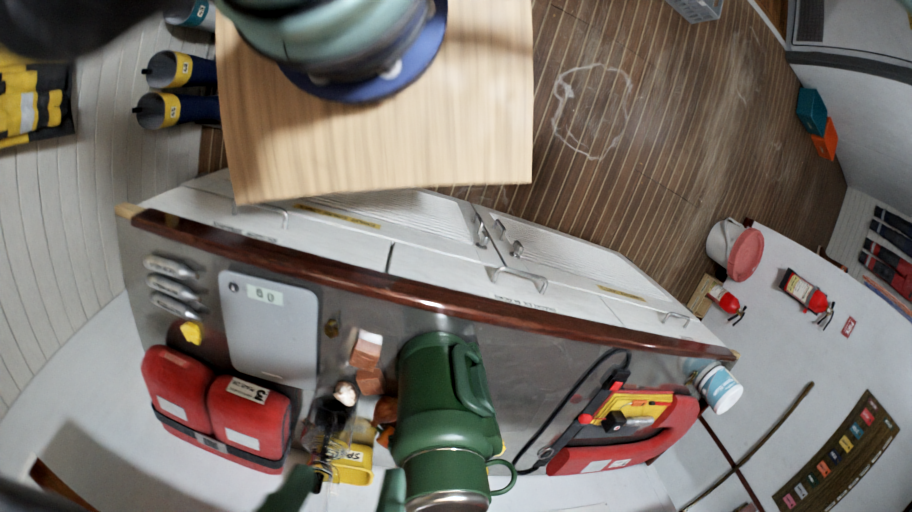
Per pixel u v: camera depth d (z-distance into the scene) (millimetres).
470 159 332
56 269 408
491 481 699
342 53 155
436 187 1239
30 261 302
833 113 895
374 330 469
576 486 724
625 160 1233
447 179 340
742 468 955
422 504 249
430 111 307
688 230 1413
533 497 672
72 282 480
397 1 137
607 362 549
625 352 532
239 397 439
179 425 433
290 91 282
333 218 620
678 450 1447
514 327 459
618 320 609
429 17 227
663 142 1200
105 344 546
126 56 466
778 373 975
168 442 459
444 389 368
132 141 642
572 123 1155
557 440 657
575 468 664
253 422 433
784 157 1236
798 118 1109
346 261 480
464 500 250
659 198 1321
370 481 567
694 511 1101
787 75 986
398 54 211
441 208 966
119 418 419
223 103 276
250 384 469
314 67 160
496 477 714
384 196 889
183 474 418
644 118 1150
